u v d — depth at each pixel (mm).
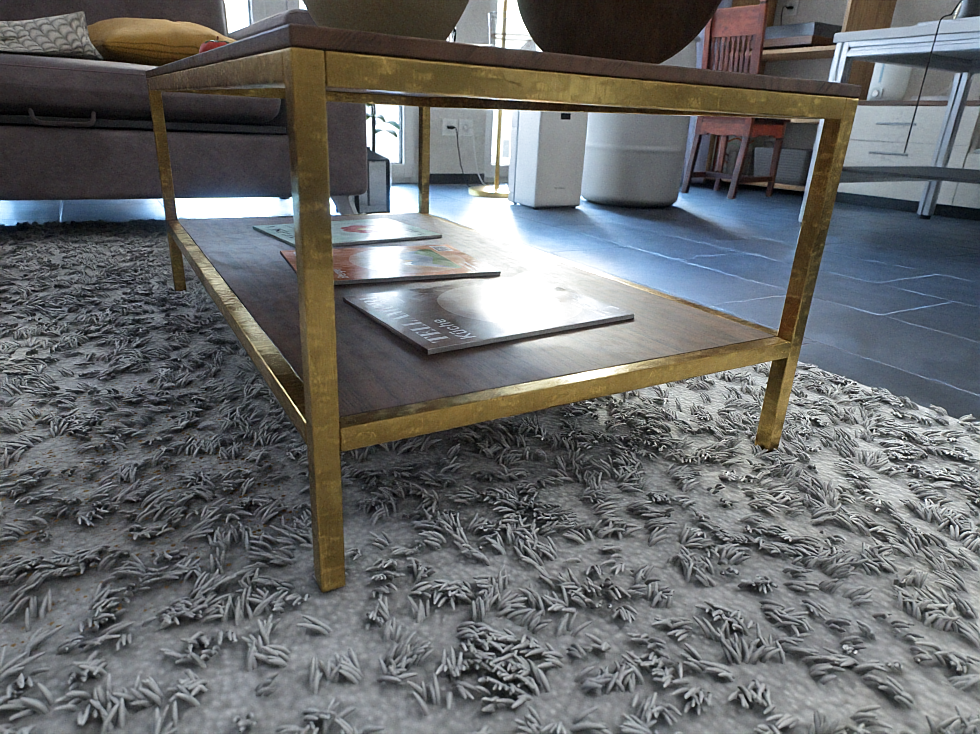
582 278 959
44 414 782
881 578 567
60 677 432
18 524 570
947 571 565
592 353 651
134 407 804
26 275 1341
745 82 560
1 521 585
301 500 635
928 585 562
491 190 3196
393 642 472
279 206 2533
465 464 715
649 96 514
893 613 527
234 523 596
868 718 425
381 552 566
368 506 623
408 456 726
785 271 1818
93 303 1183
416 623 490
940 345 1236
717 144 4298
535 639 472
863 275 1813
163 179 1222
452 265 973
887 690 448
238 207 2455
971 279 1825
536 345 666
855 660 471
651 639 481
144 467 676
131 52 1685
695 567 559
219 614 490
